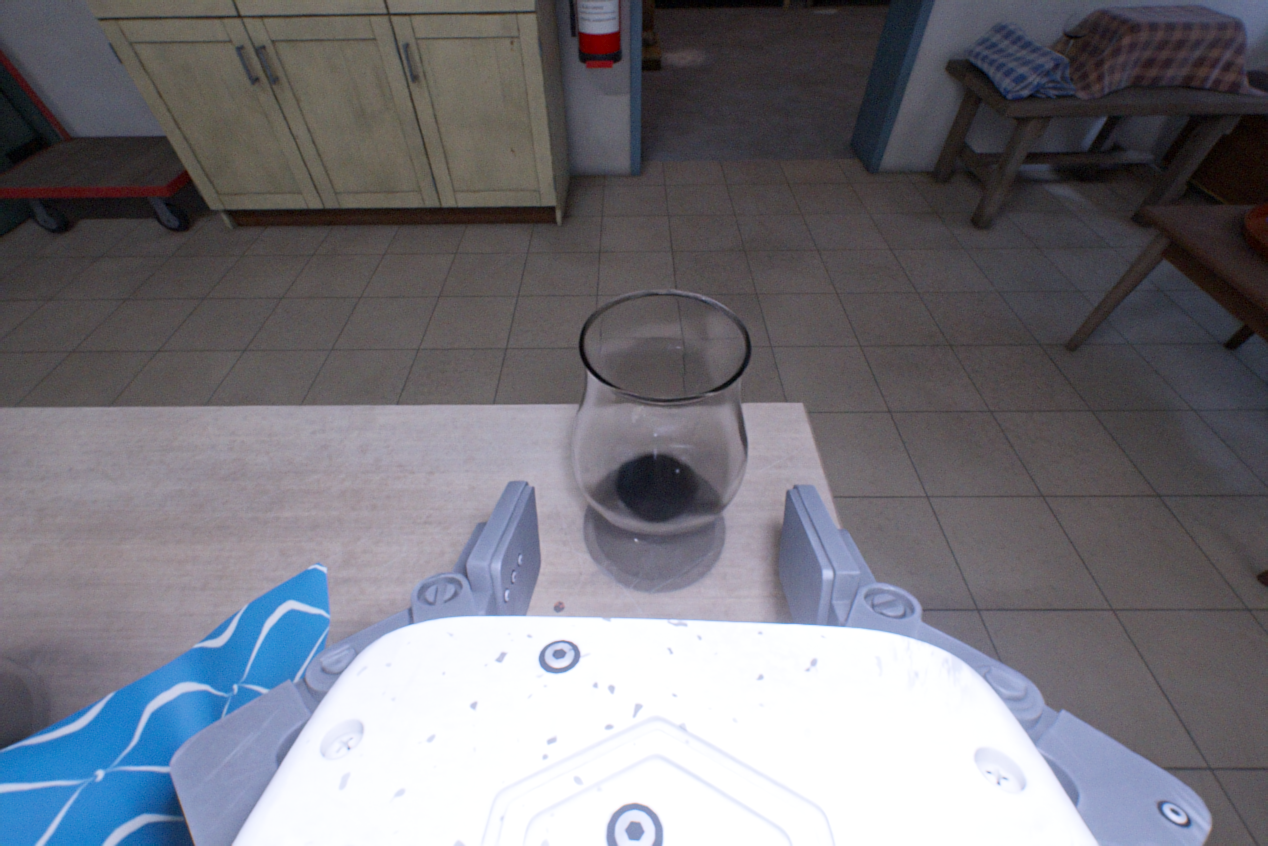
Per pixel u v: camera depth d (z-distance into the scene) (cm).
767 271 179.2
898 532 113.5
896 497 119.3
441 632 8.7
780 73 316.8
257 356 154.0
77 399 143.3
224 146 177.4
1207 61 166.3
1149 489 119.8
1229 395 138.6
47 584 24.0
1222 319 159.2
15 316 168.2
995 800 6.2
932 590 105.0
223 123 172.2
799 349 152.8
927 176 224.5
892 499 119.0
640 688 7.6
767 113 274.5
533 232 198.3
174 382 147.2
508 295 172.2
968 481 121.9
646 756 6.7
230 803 8.4
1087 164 217.2
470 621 8.9
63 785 15.5
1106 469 123.6
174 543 25.2
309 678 10.3
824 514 13.7
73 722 16.8
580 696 7.5
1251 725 88.8
